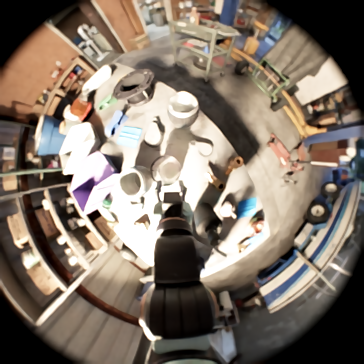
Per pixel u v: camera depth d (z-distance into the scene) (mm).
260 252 1116
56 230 553
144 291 889
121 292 834
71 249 541
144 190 264
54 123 498
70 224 800
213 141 290
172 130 305
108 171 362
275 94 525
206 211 250
